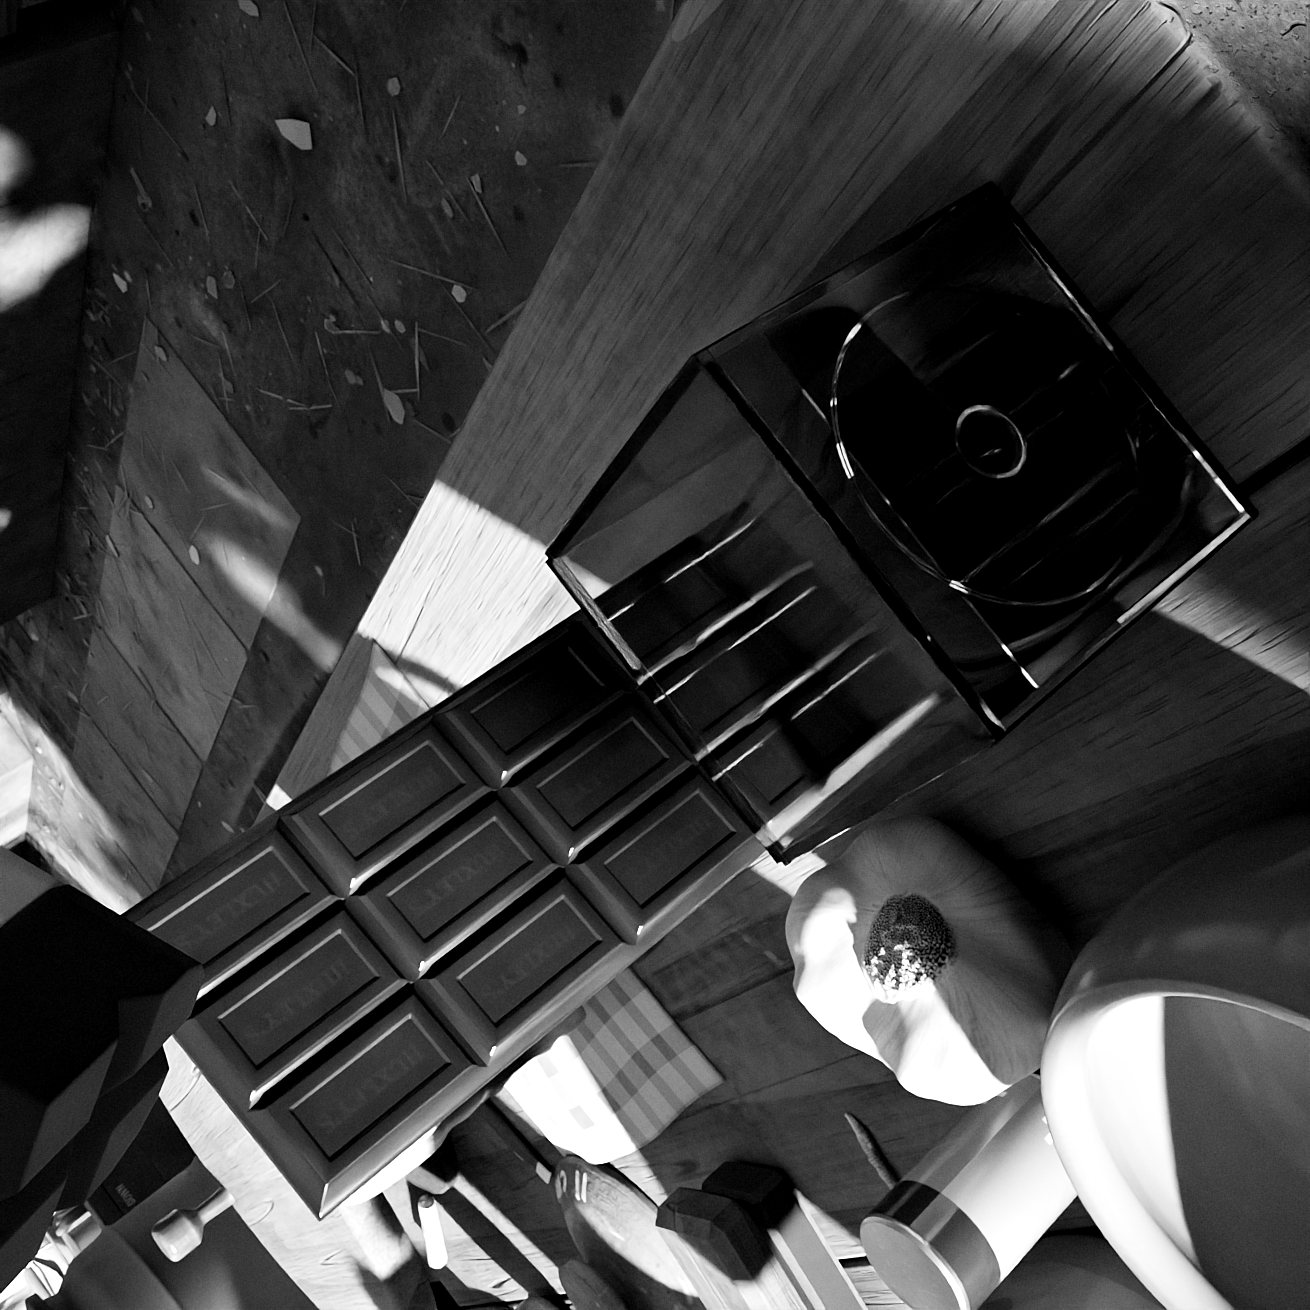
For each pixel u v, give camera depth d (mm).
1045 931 383
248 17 1981
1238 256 270
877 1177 533
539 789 372
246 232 2260
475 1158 847
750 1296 563
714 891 375
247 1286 1404
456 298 1965
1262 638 307
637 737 385
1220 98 258
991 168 296
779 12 313
